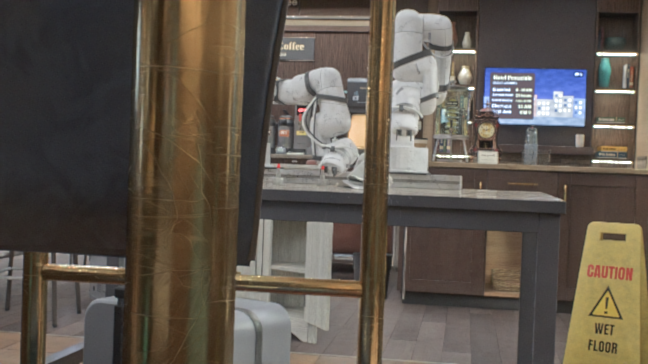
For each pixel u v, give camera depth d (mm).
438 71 2570
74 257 4366
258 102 514
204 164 276
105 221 518
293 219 1929
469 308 5052
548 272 1829
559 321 4716
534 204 1823
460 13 8655
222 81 279
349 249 6397
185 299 275
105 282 1310
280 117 8812
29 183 522
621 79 8542
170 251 274
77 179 518
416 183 2554
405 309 4924
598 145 8584
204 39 274
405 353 3748
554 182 4943
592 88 8329
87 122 514
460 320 4632
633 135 8278
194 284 276
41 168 521
